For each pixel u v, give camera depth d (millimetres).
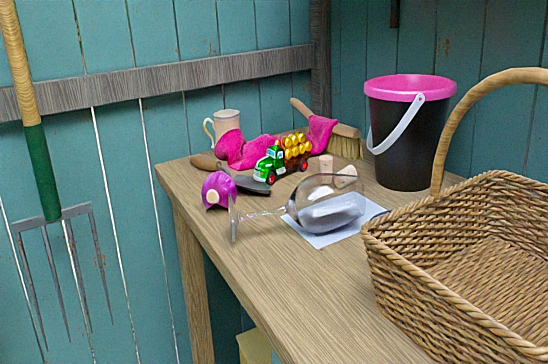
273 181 858
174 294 1221
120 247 1100
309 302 519
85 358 1126
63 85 907
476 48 804
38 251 997
